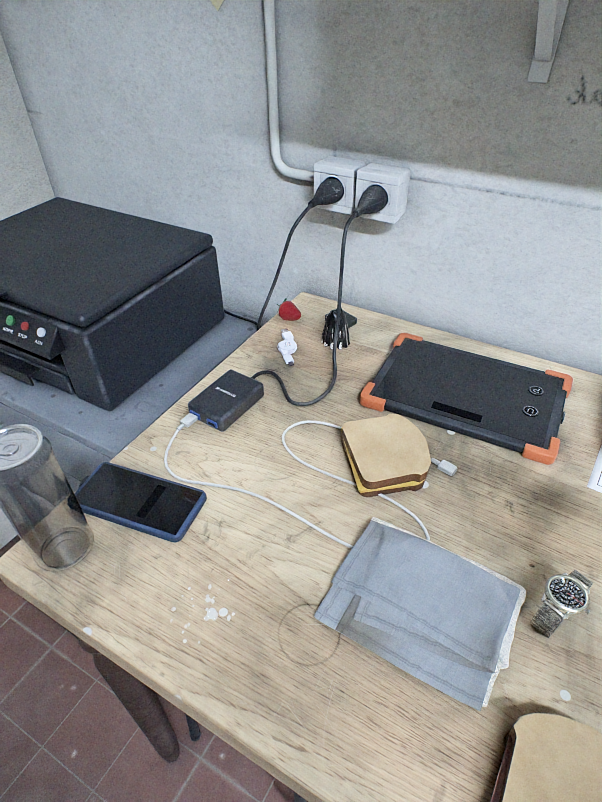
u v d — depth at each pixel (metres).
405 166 0.807
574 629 0.529
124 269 0.906
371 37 0.728
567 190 0.715
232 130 0.924
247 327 1.126
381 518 0.632
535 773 0.414
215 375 0.844
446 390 0.783
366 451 0.671
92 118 1.073
